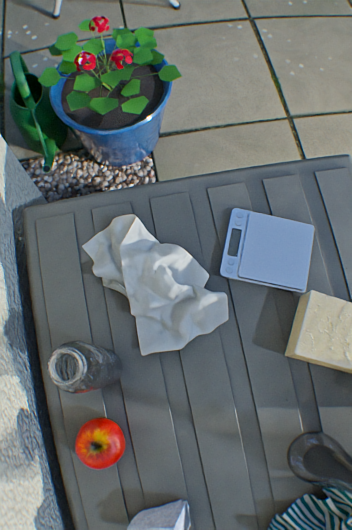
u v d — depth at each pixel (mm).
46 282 615
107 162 1235
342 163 670
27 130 1145
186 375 587
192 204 649
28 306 686
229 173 662
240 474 554
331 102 1342
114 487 548
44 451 592
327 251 634
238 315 607
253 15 1431
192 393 581
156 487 549
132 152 1176
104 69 1097
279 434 568
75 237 631
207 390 582
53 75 951
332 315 558
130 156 1201
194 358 592
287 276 602
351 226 641
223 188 652
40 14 1428
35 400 614
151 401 578
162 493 547
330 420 572
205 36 1401
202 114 1320
